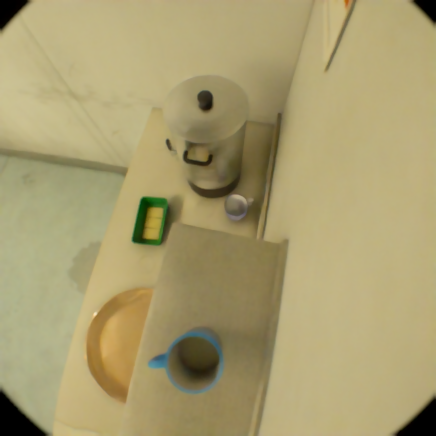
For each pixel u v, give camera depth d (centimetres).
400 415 8.9
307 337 24.0
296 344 26.9
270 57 80.3
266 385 35.3
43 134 165.8
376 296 13.9
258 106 103.7
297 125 56.3
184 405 37.9
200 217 96.8
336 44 31.1
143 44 84.4
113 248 93.6
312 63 49.1
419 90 12.6
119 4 70.3
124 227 96.2
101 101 120.3
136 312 85.6
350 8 26.1
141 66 94.6
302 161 43.6
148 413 37.4
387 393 10.5
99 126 143.3
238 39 76.3
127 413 37.4
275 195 73.7
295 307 30.6
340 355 16.5
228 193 98.7
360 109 21.2
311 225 30.8
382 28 17.9
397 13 15.2
